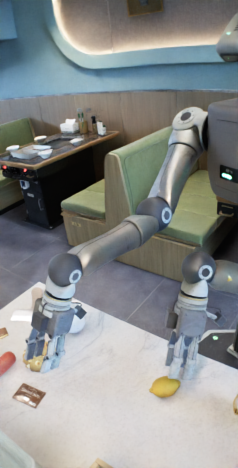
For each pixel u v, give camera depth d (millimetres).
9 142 4111
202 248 2236
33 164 2743
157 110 3139
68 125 3707
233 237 2774
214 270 646
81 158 3341
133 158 2264
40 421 673
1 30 3586
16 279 2560
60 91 3801
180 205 2461
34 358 795
